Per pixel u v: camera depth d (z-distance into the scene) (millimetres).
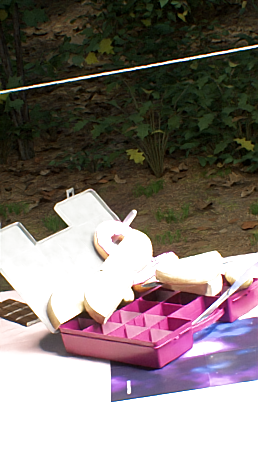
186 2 10712
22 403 2375
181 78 9061
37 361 2551
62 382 2436
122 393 2348
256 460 2037
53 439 2216
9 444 2224
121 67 9480
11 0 7714
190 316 2570
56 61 7881
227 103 7052
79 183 7206
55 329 2561
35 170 7717
